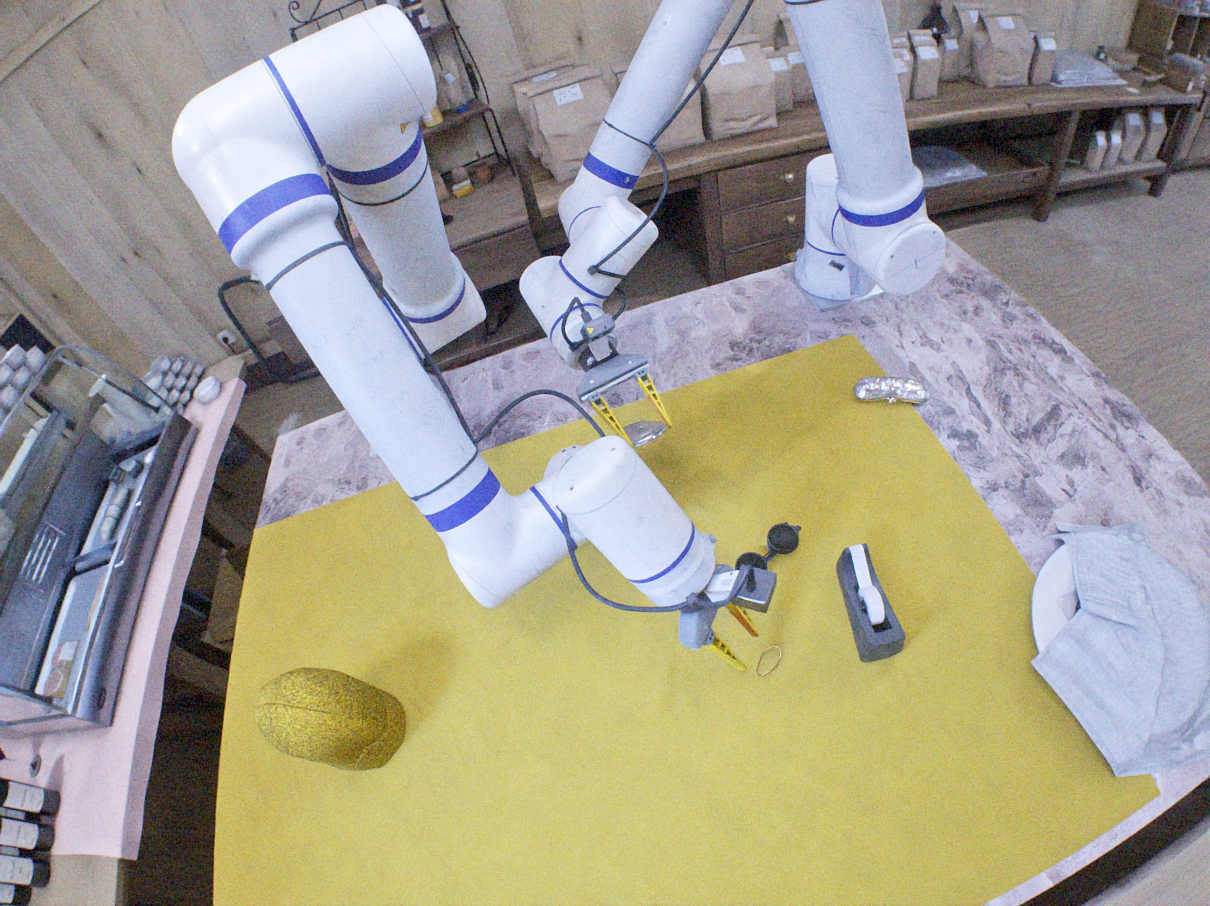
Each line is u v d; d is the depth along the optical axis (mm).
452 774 676
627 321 1227
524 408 1115
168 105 1733
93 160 1751
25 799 729
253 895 579
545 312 818
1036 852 454
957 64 2136
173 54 1588
